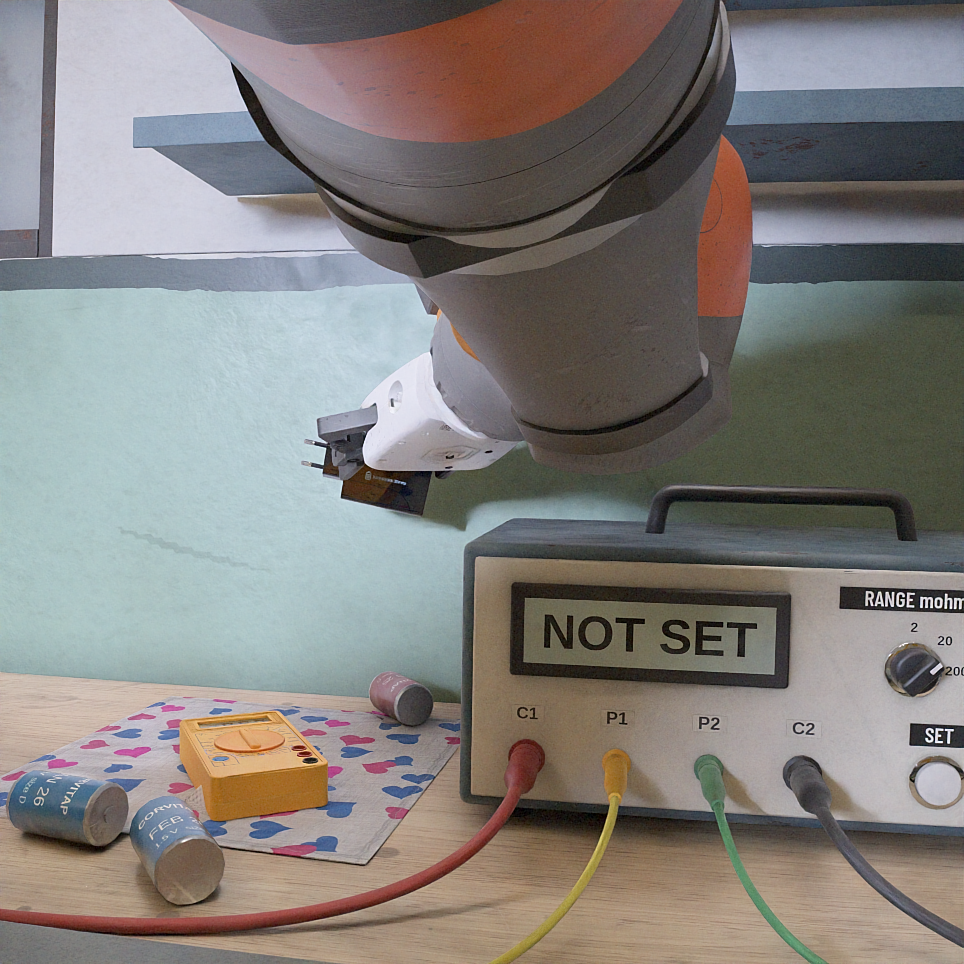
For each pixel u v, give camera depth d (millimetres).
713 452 771
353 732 711
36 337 865
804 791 464
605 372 347
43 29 949
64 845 497
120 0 843
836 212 751
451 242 267
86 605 864
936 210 738
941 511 744
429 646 813
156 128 655
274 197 824
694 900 450
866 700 496
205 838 437
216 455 839
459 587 808
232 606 841
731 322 431
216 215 833
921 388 744
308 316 822
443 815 554
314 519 827
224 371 836
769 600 498
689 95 251
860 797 498
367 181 232
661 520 608
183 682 851
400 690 721
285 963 316
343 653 826
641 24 165
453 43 130
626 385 357
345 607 824
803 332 757
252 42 133
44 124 890
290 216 823
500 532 597
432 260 272
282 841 507
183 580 848
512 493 798
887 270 746
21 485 871
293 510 829
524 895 454
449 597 809
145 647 856
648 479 780
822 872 482
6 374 871
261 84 167
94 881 456
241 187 788
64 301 859
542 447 405
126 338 850
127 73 843
